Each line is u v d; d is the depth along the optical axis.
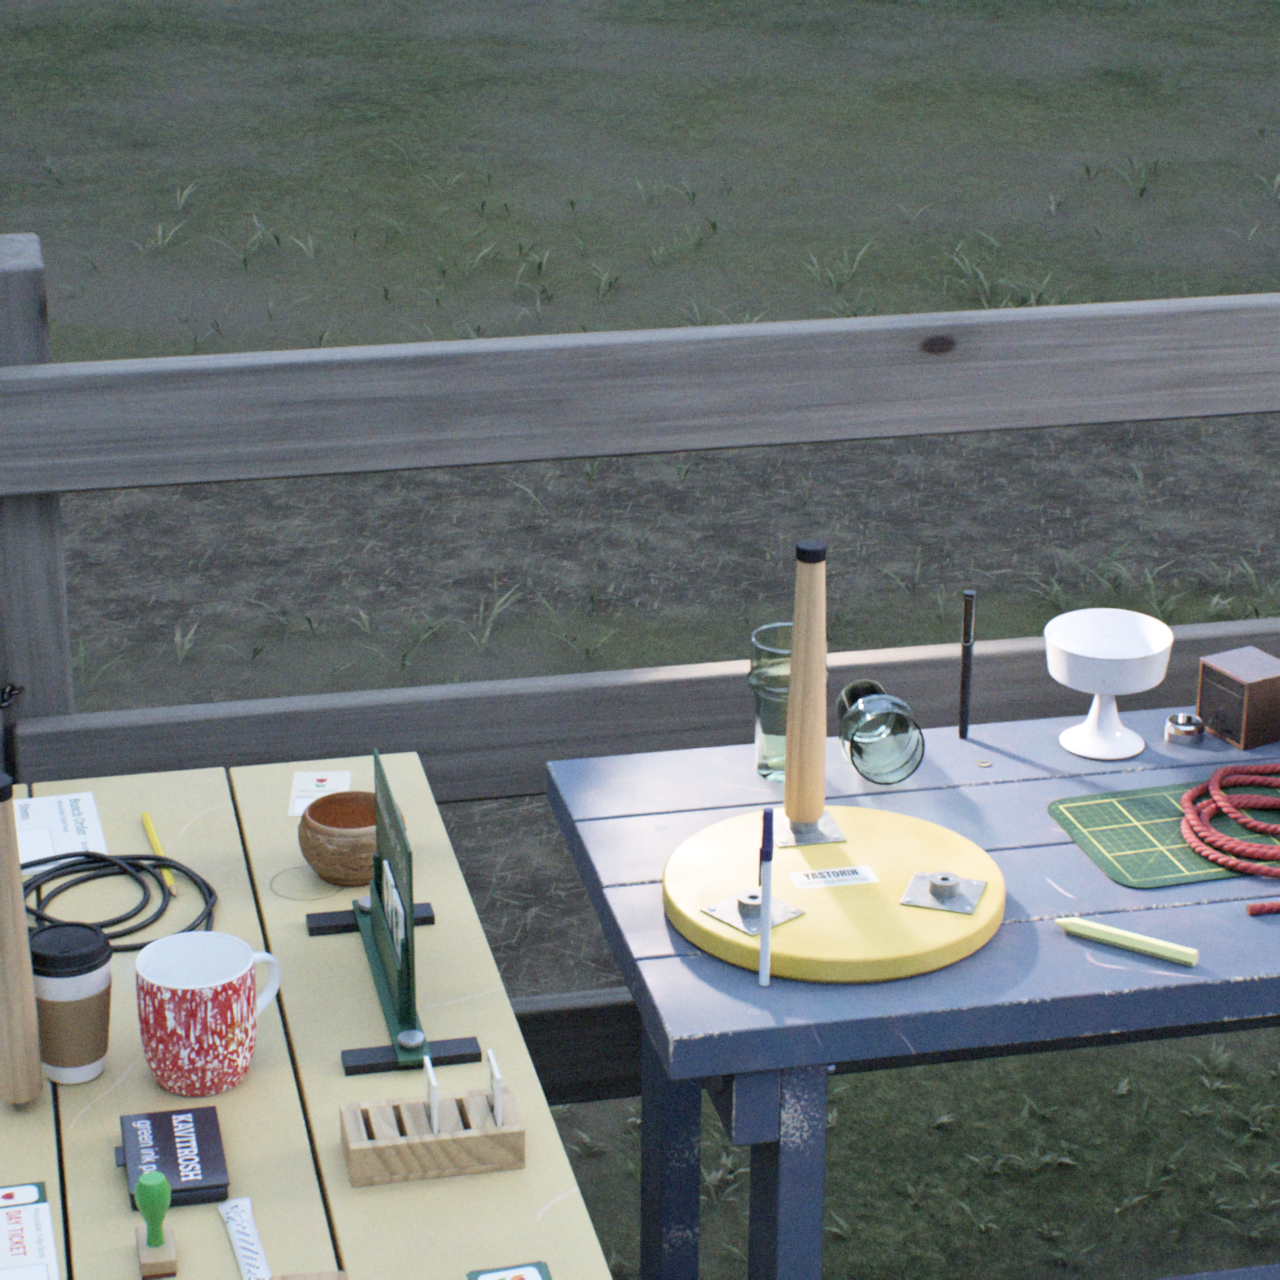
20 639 2.734
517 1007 2.952
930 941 2.380
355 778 2.668
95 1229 2.009
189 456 2.669
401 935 2.222
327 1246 1.991
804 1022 2.310
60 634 2.741
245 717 2.770
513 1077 2.193
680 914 2.427
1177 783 2.712
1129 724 2.833
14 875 2.078
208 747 2.773
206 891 2.452
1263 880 2.534
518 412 2.719
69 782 2.658
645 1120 2.876
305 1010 2.283
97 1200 2.041
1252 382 2.863
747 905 2.410
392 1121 2.078
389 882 2.266
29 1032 2.120
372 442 2.700
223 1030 2.142
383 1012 2.263
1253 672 2.774
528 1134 2.121
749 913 2.412
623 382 2.730
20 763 2.740
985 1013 2.339
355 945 2.379
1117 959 2.405
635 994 2.408
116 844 2.544
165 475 2.670
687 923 2.418
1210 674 2.799
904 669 2.896
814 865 2.503
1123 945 2.417
